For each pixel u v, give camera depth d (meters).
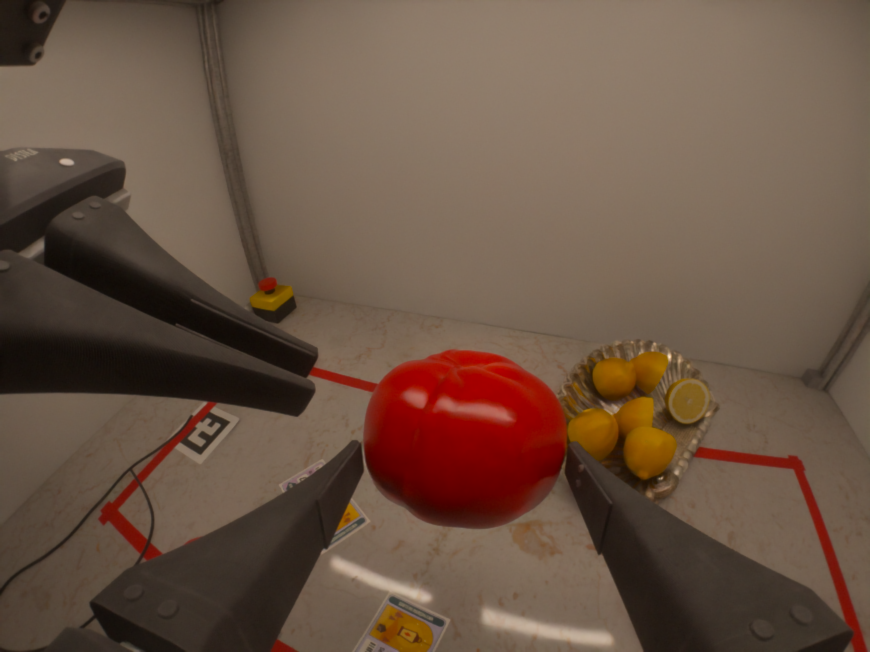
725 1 0.240
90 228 0.083
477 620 0.253
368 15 0.401
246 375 0.097
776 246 0.373
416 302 0.675
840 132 0.251
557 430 0.127
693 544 0.061
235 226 0.684
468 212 0.539
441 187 0.531
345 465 0.123
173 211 0.530
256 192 0.656
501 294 0.601
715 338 0.490
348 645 0.235
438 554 0.312
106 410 0.450
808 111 0.262
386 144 0.518
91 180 0.094
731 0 0.236
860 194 0.272
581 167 0.439
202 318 0.103
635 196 0.432
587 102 0.386
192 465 0.397
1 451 0.275
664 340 0.532
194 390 0.092
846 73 0.210
